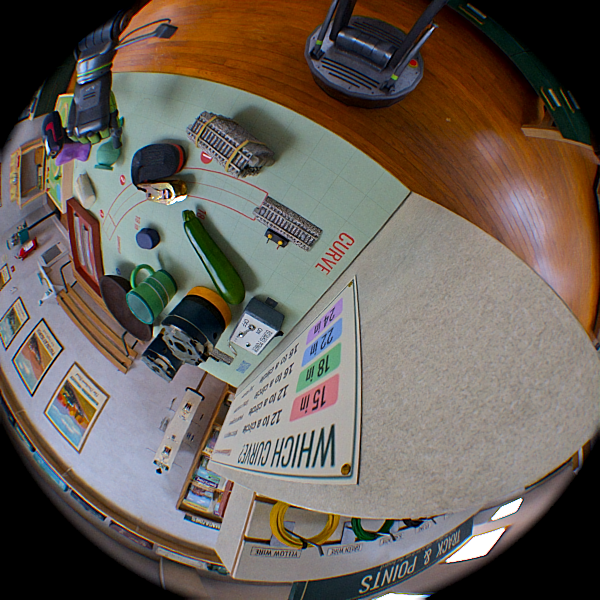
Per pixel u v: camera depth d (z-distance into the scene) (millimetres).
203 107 218
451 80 489
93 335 1355
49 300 1053
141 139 247
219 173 284
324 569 86
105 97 88
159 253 397
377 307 201
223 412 1753
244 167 223
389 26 281
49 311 1006
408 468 70
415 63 386
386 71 456
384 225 297
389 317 173
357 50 386
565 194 478
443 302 122
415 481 61
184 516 733
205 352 398
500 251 88
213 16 336
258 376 494
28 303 751
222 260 344
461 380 79
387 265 227
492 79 339
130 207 339
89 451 620
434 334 116
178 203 323
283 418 235
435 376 97
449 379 87
